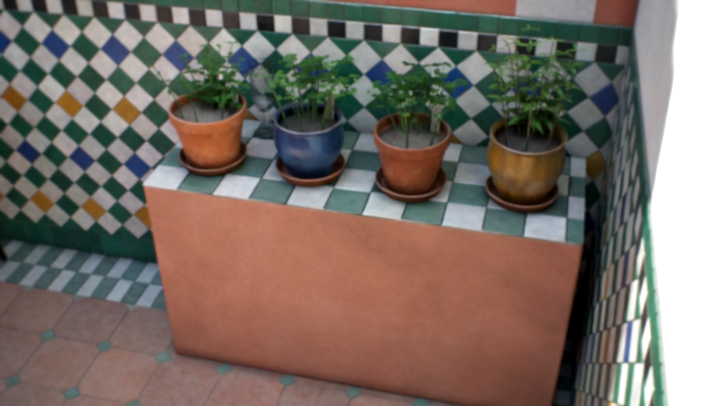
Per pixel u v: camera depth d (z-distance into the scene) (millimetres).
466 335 2122
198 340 2388
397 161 1949
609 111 2096
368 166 2159
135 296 2671
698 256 936
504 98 1852
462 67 2126
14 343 2490
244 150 2189
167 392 2326
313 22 2157
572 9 1977
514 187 1932
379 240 2014
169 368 2404
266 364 2375
